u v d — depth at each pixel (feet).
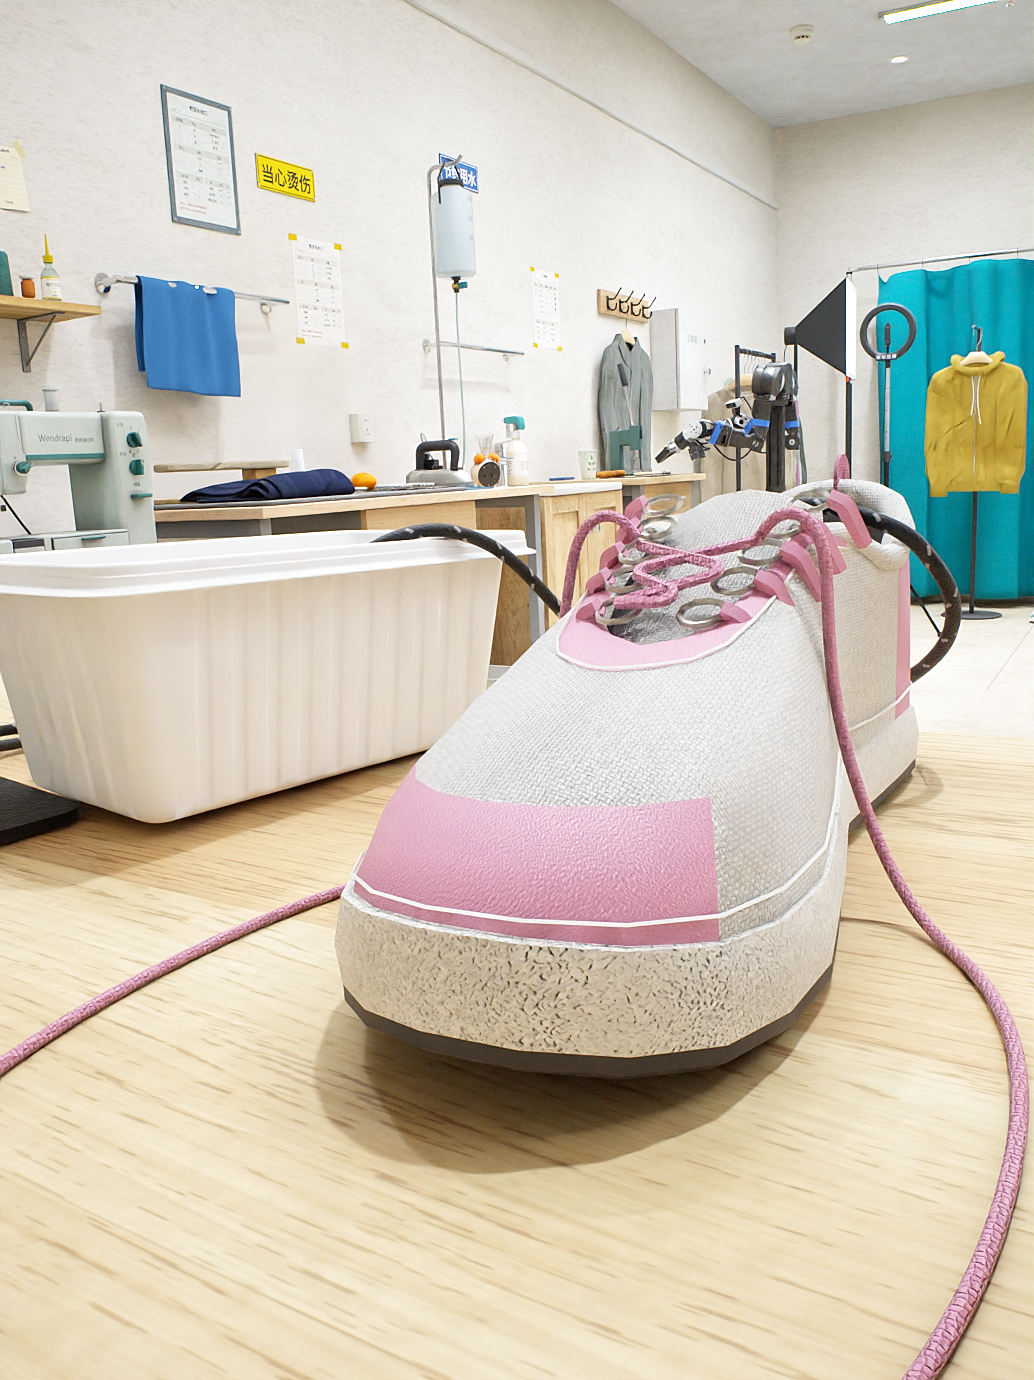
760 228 21.063
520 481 10.943
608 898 0.549
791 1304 0.434
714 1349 0.413
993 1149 0.524
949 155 20.023
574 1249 0.473
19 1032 0.687
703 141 18.358
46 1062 0.649
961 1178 0.505
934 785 1.108
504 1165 0.534
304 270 10.238
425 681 1.285
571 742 0.624
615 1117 0.570
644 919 0.550
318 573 1.085
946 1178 0.505
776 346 22.306
